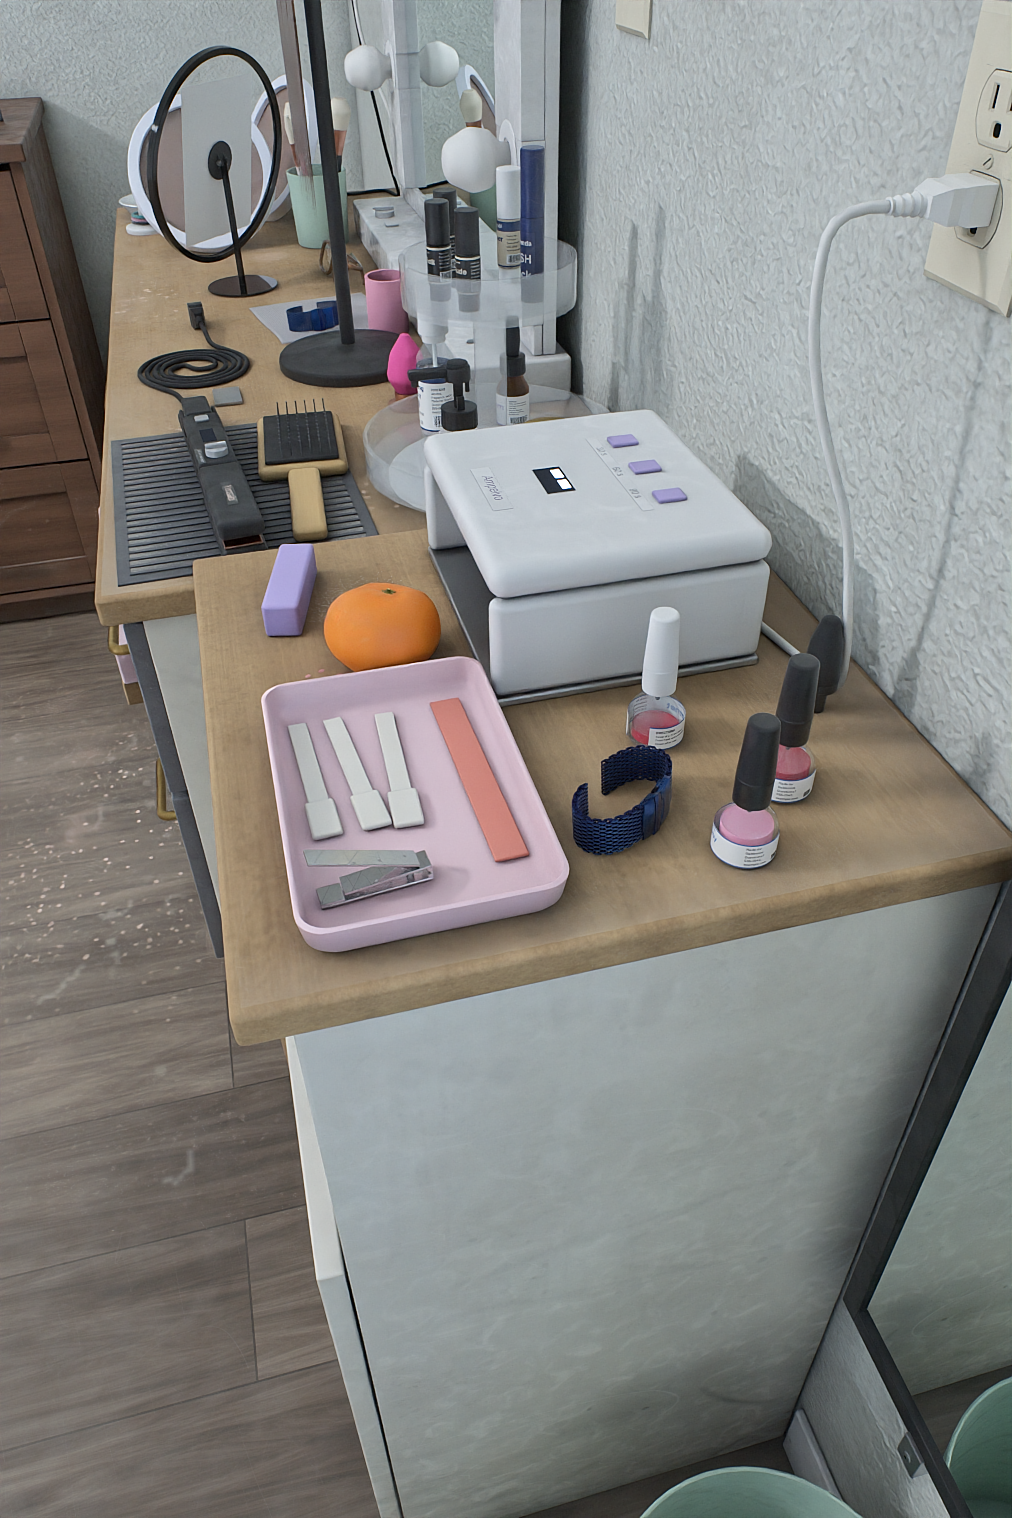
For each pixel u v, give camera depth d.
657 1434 0.971
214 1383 1.111
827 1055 0.634
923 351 0.564
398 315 1.265
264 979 0.492
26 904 1.632
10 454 2.007
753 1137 0.674
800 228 0.659
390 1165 0.589
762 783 0.512
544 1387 0.837
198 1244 1.224
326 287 1.437
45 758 1.900
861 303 0.610
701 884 0.534
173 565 0.864
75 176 2.162
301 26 2.104
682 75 0.775
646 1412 0.928
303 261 1.533
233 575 0.774
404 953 0.503
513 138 0.986
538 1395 0.844
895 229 0.569
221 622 0.726
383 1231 0.631
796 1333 0.902
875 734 0.623
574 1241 0.699
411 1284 0.680
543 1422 0.882
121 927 1.593
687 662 0.663
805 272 0.662
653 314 0.903
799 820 0.568
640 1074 0.596
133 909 1.620
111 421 1.098
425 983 0.493
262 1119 1.345
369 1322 0.697
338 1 2.094
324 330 1.296
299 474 0.957
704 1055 0.601
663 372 0.904
